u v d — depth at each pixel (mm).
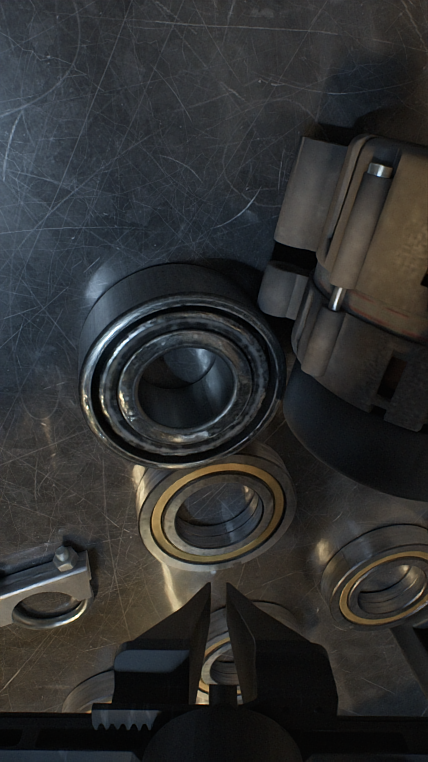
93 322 274
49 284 282
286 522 379
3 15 221
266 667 204
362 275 212
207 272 284
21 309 285
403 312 205
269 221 288
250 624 225
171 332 261
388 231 201
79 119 246
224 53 244
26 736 195
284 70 252
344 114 268
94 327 267
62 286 284
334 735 200
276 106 260
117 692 205
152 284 265
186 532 378
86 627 428
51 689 460
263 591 450
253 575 437
